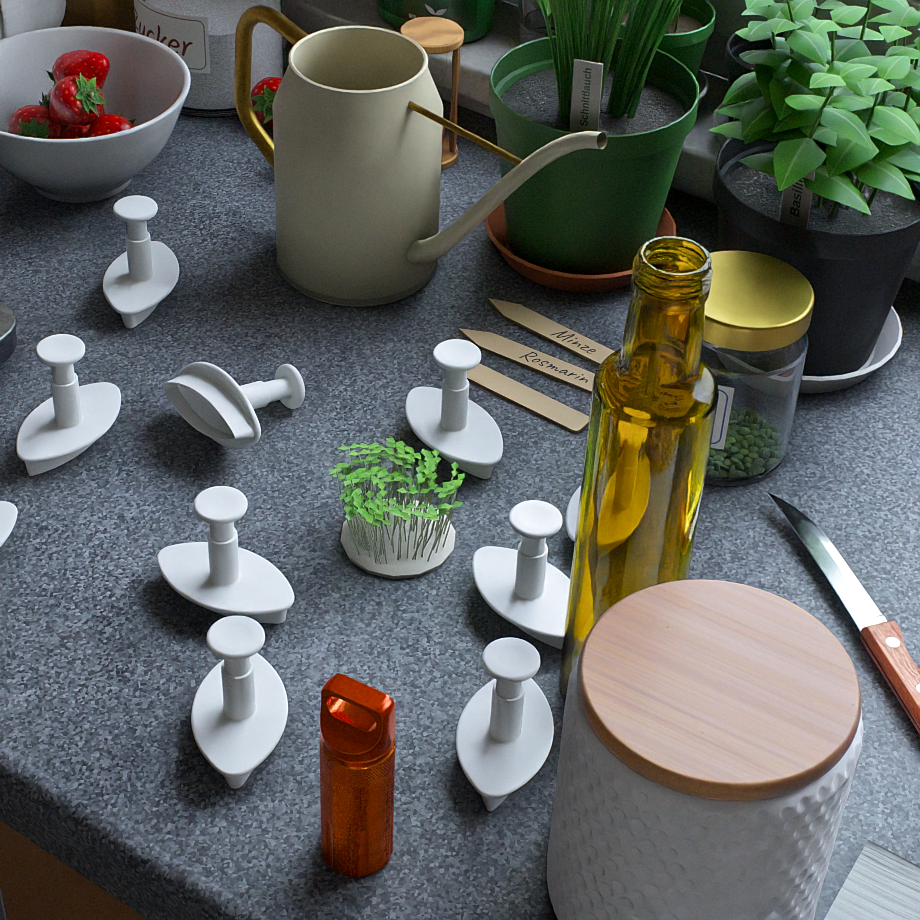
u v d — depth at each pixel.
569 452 0.964
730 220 0.962
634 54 1.012
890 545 0.919
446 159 1.175
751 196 0.989
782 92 0.930
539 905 0.743
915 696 0.824
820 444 0.978
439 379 1.008
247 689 0.783
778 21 0.915
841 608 0.882
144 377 0.999
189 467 0.943
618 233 1.052
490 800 0.773
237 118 1.217
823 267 0.947
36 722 0.807
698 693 0.658
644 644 0.675
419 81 0.995
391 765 0.718
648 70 1.085
